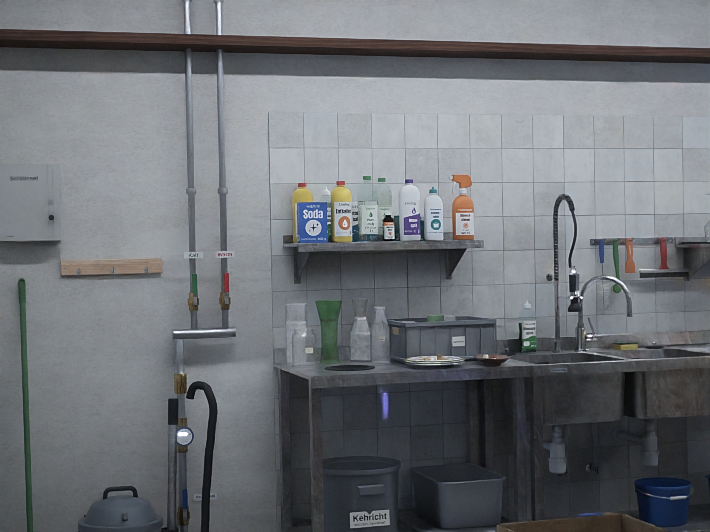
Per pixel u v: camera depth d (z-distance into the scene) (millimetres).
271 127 5451
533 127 5792
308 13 5499
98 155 5256
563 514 5858
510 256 5768
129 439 5306
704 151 6041
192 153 5299
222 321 5351
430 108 5661
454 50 5529
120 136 5280
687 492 5495
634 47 5775
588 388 5288
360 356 5560
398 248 5343
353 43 5402
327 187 5524
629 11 5930
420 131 5640
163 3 5323
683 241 6003
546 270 5820
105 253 5269
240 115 5421
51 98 5200
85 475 5258
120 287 5288
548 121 5813
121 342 5292
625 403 5457
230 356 5422
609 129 5899
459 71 5697
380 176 5591
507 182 5763
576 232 5547
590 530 3629
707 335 6038
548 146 5814
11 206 5094
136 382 5312
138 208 5305
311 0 5502
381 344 5589
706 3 6043
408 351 5290
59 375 5223
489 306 5743
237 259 5425
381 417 5606
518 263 5780
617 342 5843
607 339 5891
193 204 5302
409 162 5628
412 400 5645
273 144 5454
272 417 5476
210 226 5391
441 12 5669
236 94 5415
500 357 5282
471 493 5199
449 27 5681
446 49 5519
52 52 5199
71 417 5239
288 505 5420
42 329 5202
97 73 5251
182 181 5355
